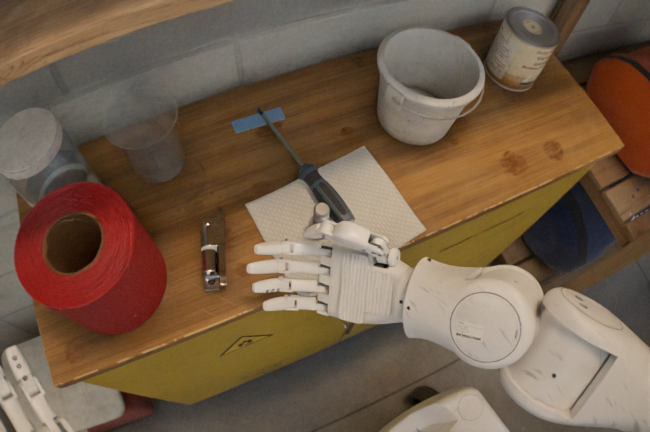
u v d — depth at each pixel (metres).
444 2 0.743
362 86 0.739
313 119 0.703
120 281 0.445
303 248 0.481
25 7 0.284
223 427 1.314
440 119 0.595
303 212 0.636
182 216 0.621
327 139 0.690
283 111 0.706
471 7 0.783
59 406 0.950
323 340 1.204
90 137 0.662
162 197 0.631
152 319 0.560
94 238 0.531
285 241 0.479
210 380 1.021
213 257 0.570
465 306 0.364
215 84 0.696
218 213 0.595
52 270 0.441
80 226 0.494
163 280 0.565
